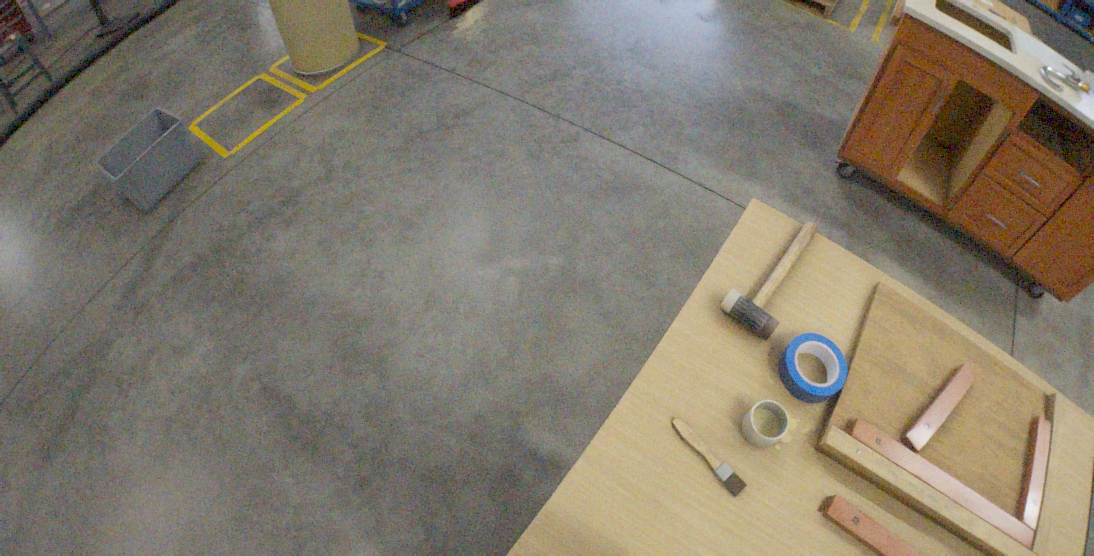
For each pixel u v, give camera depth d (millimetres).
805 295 911
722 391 810
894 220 2200
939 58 1559
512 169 2305
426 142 2410
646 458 751
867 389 788
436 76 2724
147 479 1489
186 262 2022
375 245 2067
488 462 1602
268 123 2539
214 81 2836
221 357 1774
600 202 2200
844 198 2262
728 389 811
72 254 2058
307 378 1742
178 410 1645
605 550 678
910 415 760
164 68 3016
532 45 2901
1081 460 701
